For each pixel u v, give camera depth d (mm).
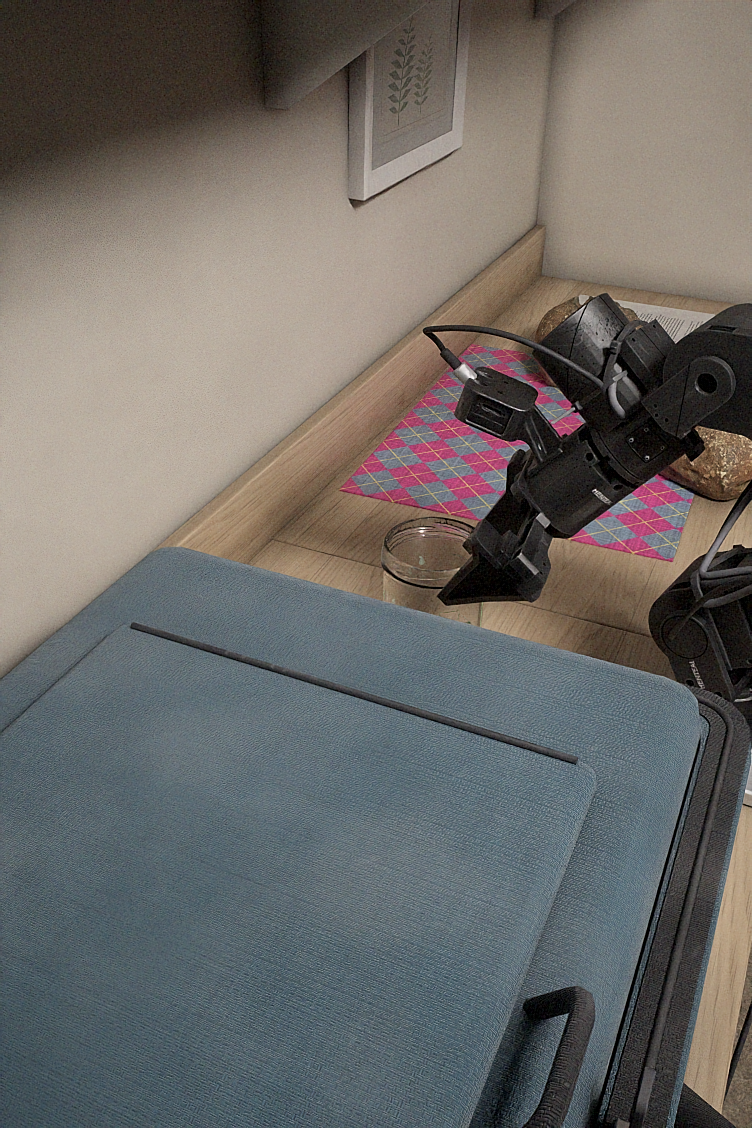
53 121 635
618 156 1563
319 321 1032
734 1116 1454
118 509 793
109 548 794
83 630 531
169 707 461
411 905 373
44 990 343
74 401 715
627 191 1583
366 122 982
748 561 692
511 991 348
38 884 380
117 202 708
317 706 463
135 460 798
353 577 958
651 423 660
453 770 430
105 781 423
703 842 453
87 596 783
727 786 483
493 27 1283
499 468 1135
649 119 1520
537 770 431
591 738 467
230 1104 312
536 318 1530
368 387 1142
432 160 1150
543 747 440
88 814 408
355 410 1124
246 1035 331
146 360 781
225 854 392
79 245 683
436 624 538
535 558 694
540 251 1659
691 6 1428
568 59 1526
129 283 741
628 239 1617
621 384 661
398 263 1182
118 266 725
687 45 1454
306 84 824
